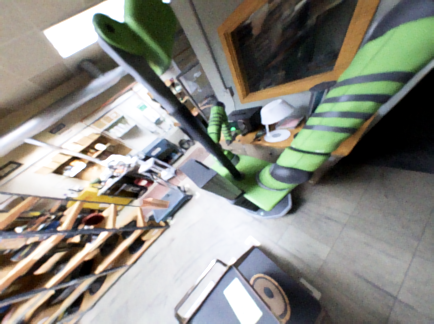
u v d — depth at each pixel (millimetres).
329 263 830
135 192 3036
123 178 3035
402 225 786
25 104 1655
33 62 1200
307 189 1207
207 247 1318
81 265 1369
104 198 2558
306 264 880
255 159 668
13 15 819
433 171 872
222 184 405
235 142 1158
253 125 1023
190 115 267
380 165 1044
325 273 811
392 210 848
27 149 1864
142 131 2803
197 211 1729
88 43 1434
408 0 142
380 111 637
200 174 380
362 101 189
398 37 151
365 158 1134
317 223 999
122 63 174
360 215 908
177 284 1220
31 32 970
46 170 1966
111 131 2320
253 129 1055
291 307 720
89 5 1077
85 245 1184
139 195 2958
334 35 1540
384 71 167
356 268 764
